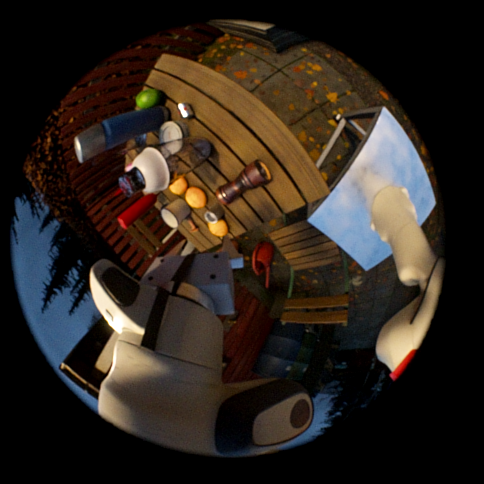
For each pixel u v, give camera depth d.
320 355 1.832
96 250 2.855
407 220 0.097
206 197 0.414
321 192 0.247
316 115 0.480
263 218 0.379
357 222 0.291
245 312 1.862
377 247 0.281
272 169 0.271
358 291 1.196
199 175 0.374
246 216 0.403
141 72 0.373
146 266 1.290
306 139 0.636
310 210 0.399
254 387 0.056
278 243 0.780
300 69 0.254
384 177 0.159
